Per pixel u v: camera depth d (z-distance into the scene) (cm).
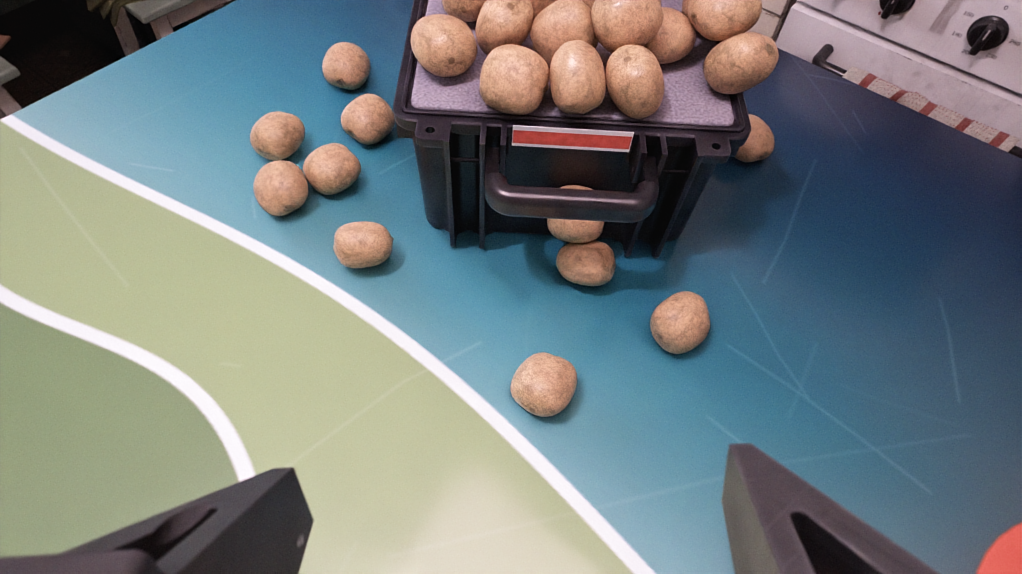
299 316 54.3
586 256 53.6
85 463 46.8
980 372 54.3
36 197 60.1
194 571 9.1
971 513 47.7
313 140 65.8
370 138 63.8
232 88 69.6
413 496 46.5
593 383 52.1
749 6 46.8
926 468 49.5
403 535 45.0
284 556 12.0
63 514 44.8
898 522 47.1
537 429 49.7
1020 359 55.2
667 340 51.7
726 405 51.6
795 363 54.0
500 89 45.6
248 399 50.0
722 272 58.9
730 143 48.6
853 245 61.4
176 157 63.7
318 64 72.4
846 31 96.8
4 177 61.2
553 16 47.8
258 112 67.7
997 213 64.5
